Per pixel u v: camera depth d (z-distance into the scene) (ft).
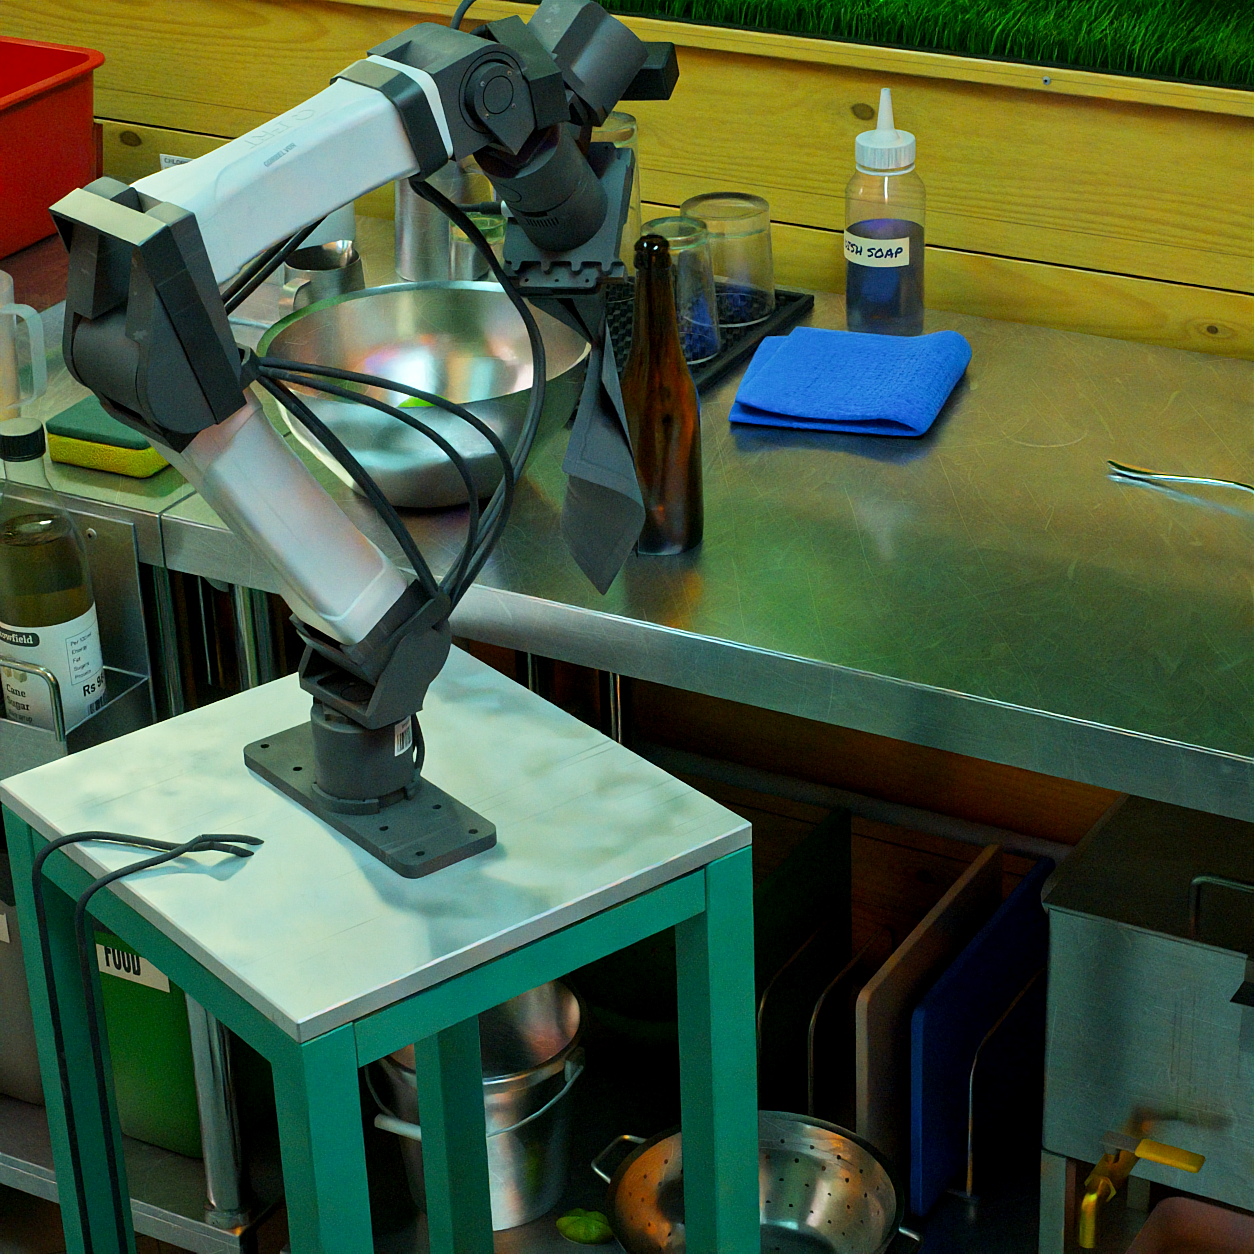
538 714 6.742
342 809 6.314
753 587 7.006
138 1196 8.765
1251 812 6.276
